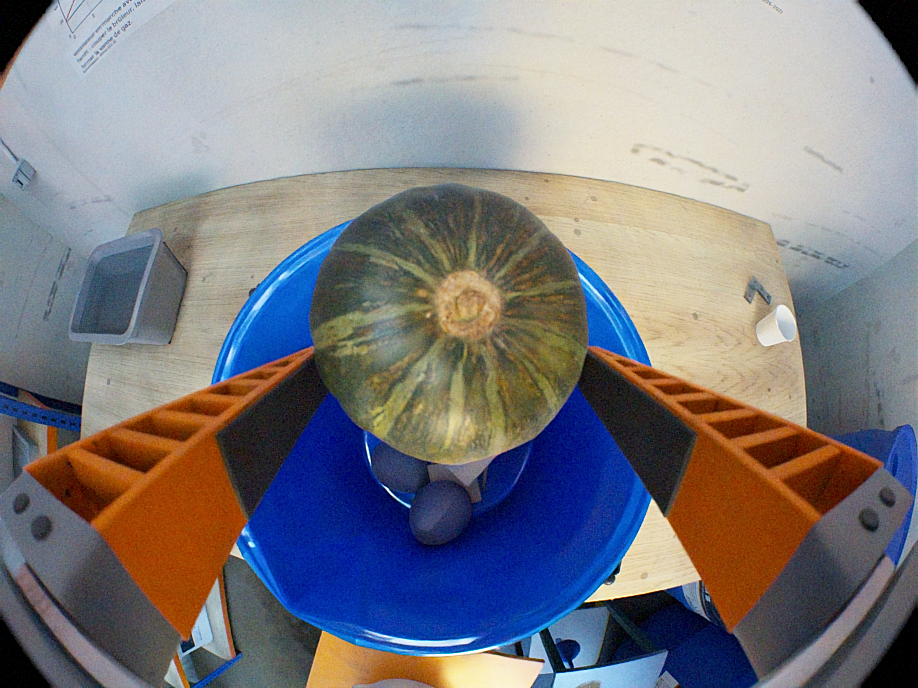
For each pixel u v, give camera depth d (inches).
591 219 20.00
